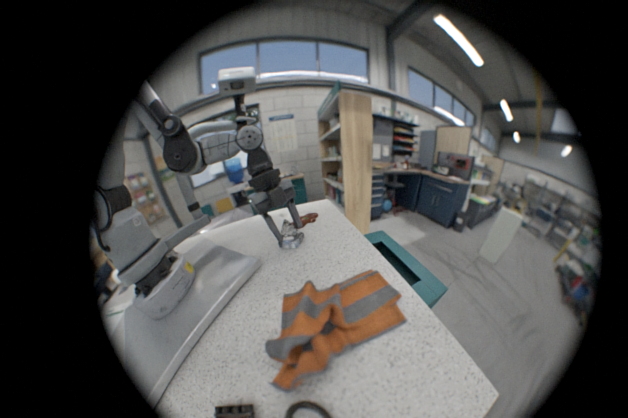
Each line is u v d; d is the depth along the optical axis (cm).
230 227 38.2
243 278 18.3
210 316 11.8
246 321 13.3
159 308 7.9
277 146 163.2
